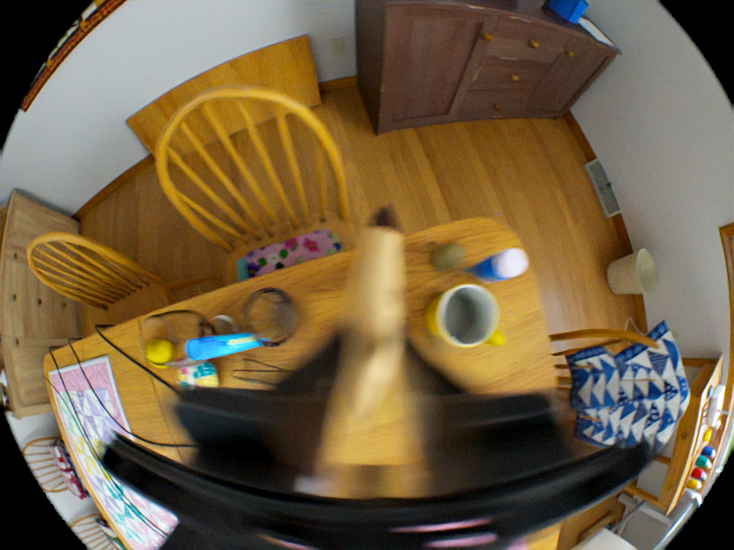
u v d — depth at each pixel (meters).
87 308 1.130
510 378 0.431
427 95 1.040
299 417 0.060
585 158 1.358
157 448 0.385
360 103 1.337
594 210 1.307
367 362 0.114
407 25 0.631
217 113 1.117
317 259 0.449
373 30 0.724
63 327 0.899
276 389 0.070
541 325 0.445
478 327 0.385
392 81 0.904
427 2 0.520
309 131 1.304
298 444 0.059
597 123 1.139
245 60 0.901
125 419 0.384
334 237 0.740
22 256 0.543
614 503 1.026
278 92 0.354
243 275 0.705
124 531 0.300
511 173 1.308
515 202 1.285
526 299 0.450
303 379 0.076
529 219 1.276
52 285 0.419
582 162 1.351
